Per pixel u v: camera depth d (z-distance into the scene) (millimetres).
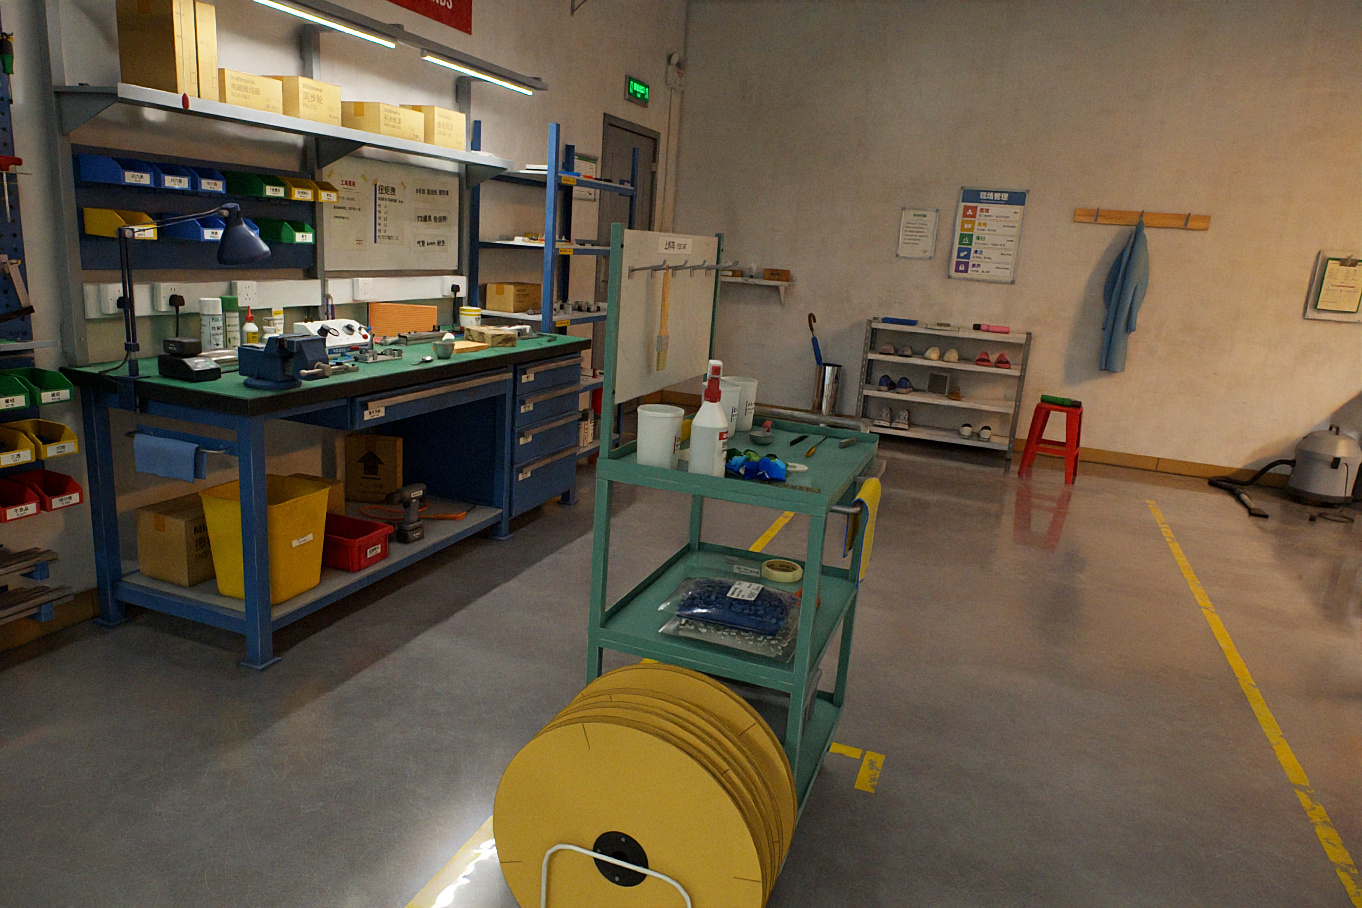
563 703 2596
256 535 2565
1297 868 2112
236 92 2807
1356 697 3018
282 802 2071
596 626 1813
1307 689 3050
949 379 6595
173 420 3074
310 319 3575
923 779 2355
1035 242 6212
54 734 2263
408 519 3376
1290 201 5659
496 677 2715
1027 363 6387
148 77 2607
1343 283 5608
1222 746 2636
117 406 2661
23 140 2485
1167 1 5672
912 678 2912
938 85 6226
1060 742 2590
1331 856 2165
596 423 5327
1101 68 5869
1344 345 5712
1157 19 5709
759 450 1994
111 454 2762
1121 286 5972
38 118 2513
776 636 1814
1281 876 2079
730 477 1748
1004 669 3027
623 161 6108
